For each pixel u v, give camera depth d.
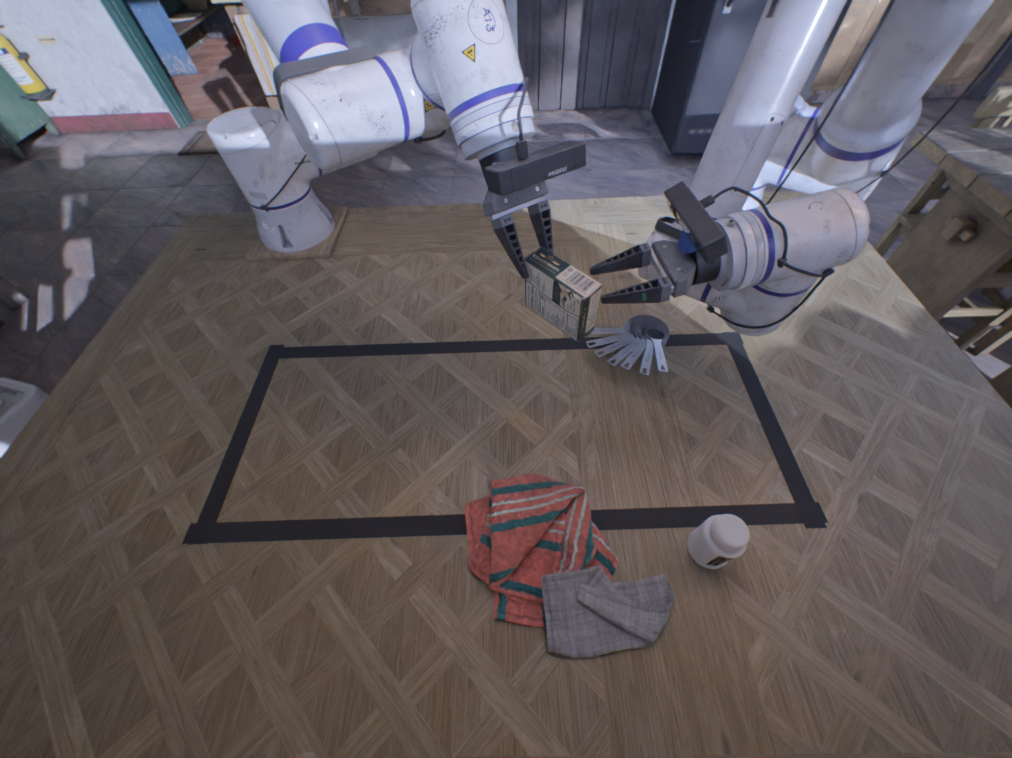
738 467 0.714
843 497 0.677
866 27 2.772
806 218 0.500
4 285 2.013
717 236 0.457
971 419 0.752
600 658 0.560
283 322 0.962
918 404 0.774
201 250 1.139
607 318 0.933
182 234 1.188
